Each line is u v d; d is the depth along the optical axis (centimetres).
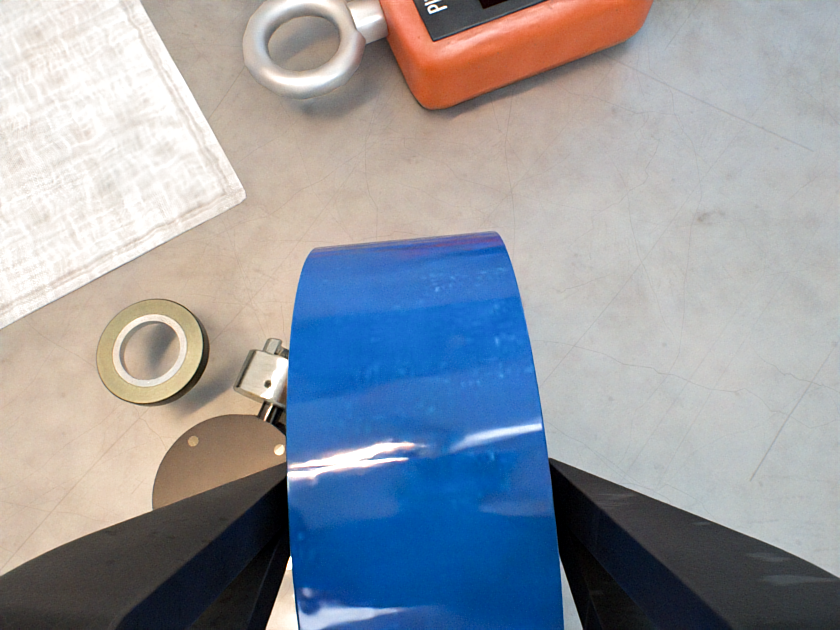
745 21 29.3
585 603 11.5
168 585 7.9
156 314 24.1
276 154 28.4
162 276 27.1
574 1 25.1
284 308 26.5
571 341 25.7
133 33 30.3
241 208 27.8
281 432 22.7
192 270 27.1
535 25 25.2
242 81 29.5
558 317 26.0
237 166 28.4
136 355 26.2
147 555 8.5
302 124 28.8
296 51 29.8
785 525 23.5
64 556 8.3
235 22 30.4
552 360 25.5
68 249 27.5
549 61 27.5
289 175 28.1
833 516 23.5
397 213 27.4
